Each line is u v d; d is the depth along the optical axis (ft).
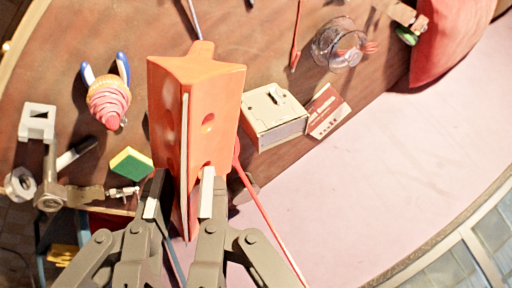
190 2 0.954
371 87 2.401
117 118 0.962
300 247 2.652
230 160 0.560
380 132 2.575
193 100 0.344
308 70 1.752
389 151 2.476
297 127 1.572
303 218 2.733
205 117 0.432
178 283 3.280
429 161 2.240
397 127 2.495
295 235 2.719
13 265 4.183
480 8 1.354
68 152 1.212
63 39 0.798
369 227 2.369
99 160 1.431
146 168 1.617
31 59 0.763
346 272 2.343
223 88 0.414
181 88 0.329
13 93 0.804
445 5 1.304
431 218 2.090
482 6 1.343
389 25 1.731
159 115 0.437
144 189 0.428
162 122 0.437
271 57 1.492
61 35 0.779
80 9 0.750
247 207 3.104
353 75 2.073
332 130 2.741
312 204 2.730
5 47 0.819
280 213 2.878
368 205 2.437
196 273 0.289
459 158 2.086
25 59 0.743
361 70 2.069
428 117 2.347
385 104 2.623
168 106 0.394
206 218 0.378
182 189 0.378
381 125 2.588
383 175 2.444
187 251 3.356
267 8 1.193
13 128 0.917
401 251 2.146
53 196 0.856
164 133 0.445
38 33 0.707
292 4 1.235
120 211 1.974
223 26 1.168
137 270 0.285
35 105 0.902
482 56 2.131
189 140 0.383
